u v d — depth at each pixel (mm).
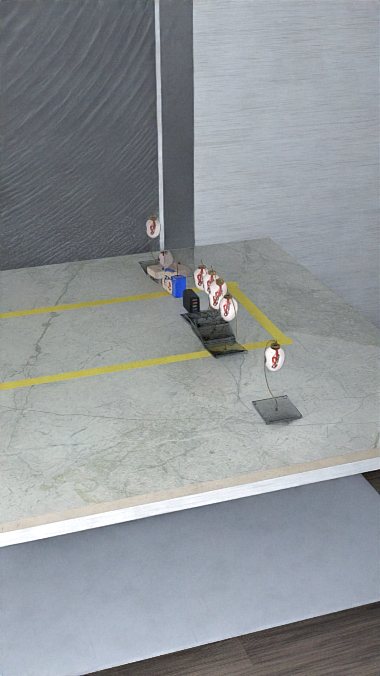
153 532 2630
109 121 3019
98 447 2134
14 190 3010
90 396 2337
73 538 2609
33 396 2339
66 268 3074
